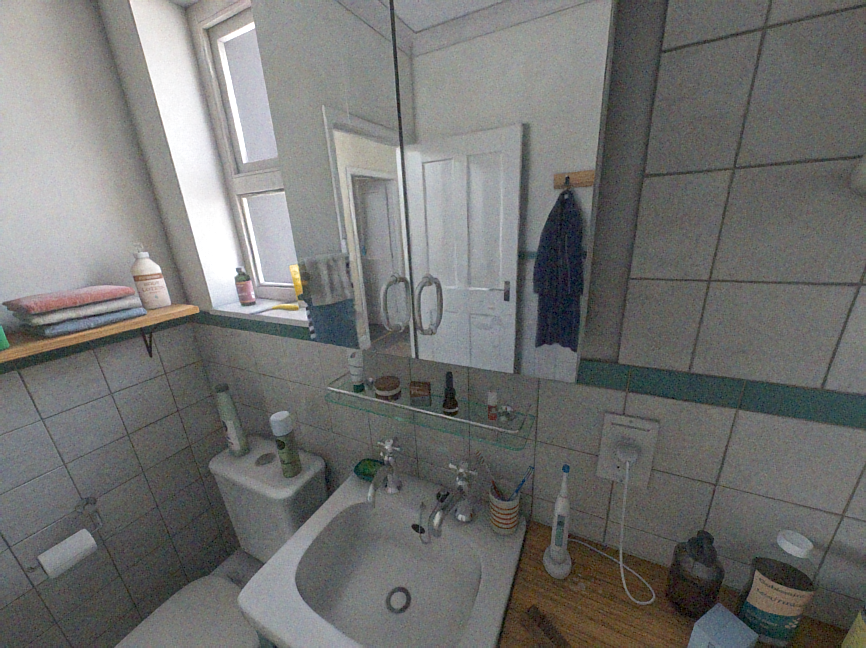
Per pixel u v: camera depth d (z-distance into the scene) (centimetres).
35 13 82.9
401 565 80.8
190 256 109.7
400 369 81.6
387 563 81.6
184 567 127.7
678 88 43.9
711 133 43.8
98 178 96.0
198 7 95.2
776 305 46.1
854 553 50.8
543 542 71.6
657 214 49.1
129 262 104.3
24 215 84.5
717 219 46.2
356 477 91.3
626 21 44.9
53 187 88.5
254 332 105.2
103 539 104.7
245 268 121.9
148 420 112.3
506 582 63.1
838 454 48.1
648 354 55.4
